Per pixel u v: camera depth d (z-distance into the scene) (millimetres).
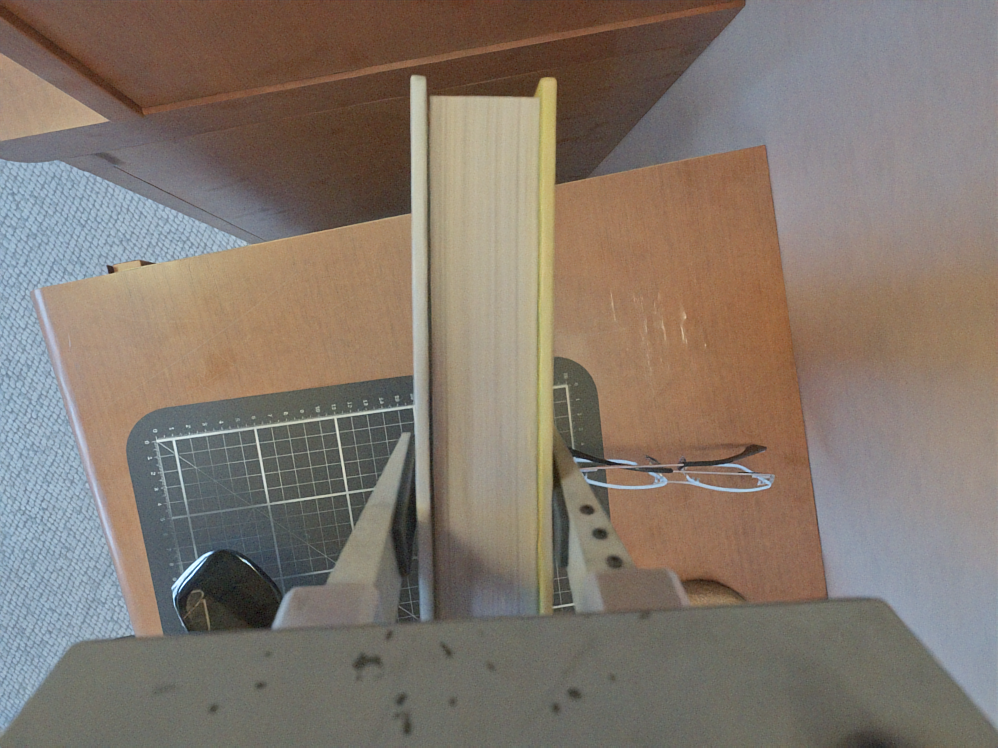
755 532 349
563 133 477
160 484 314
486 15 274
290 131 355
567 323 325
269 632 54
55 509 1061
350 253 311
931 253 232
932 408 248
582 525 87
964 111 206
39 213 1002
